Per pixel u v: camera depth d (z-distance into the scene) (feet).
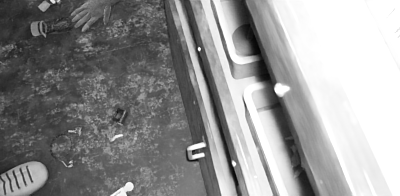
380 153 0.663
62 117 4.745
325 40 0.764
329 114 0.583
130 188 4.249
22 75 5.025
